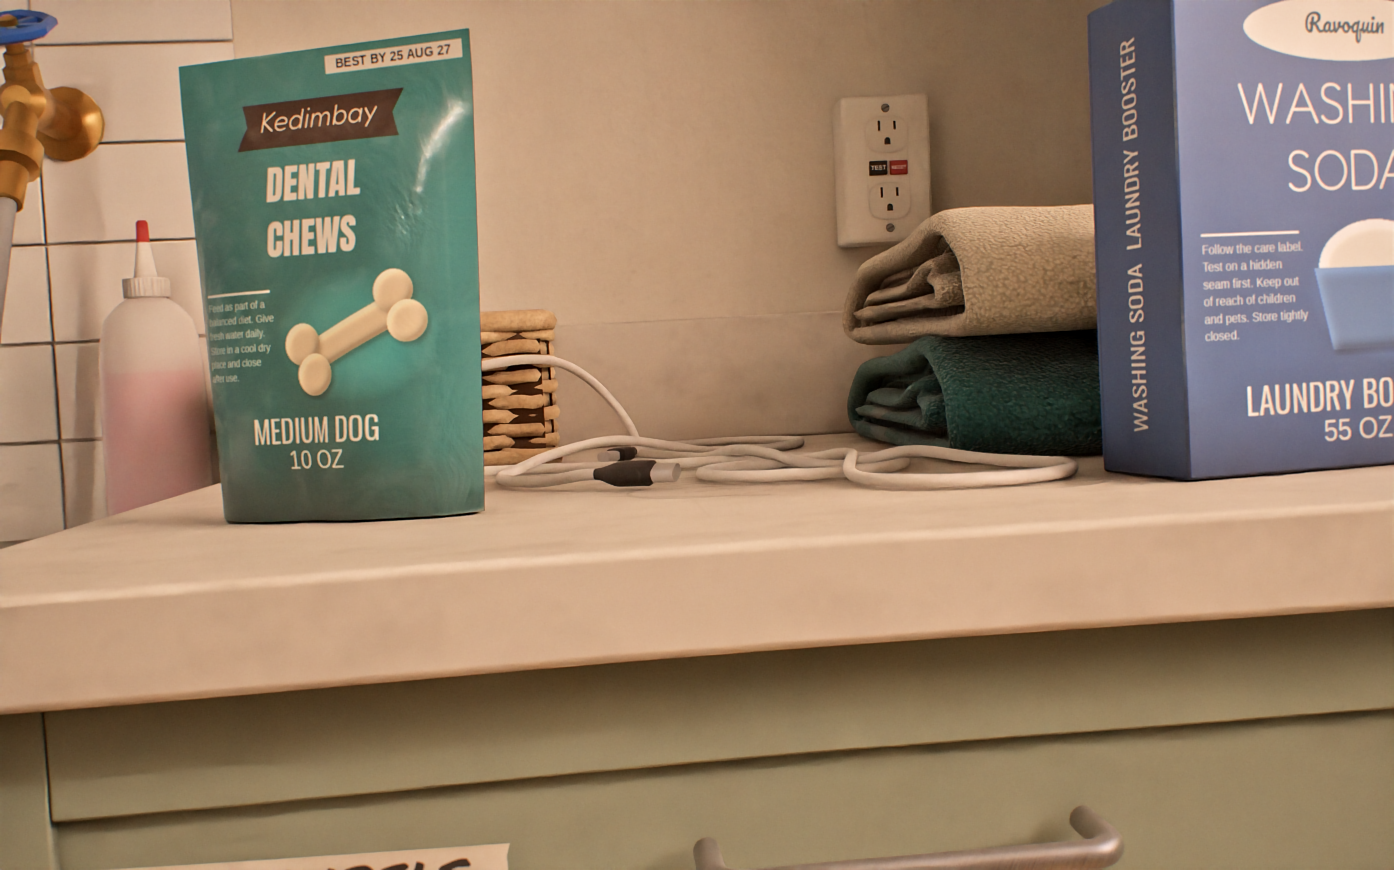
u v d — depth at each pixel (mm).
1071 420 699
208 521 627
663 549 442
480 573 435
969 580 452
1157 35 560
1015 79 1102
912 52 1093
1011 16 1100
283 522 601
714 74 1077
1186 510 468
